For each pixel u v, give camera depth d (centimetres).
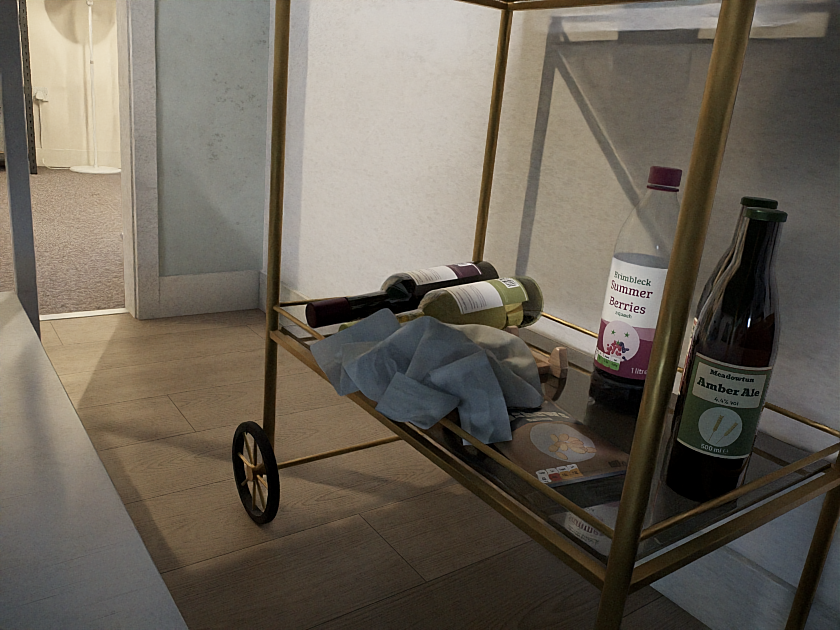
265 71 182.9
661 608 91.6
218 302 192.7
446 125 124.8
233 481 111.5
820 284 75.1
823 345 75.5
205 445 121.7
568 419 69.5
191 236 184.4
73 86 443.5
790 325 78.2
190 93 173.6
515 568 96.9
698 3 83.4
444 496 113.1
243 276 194.8
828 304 74.7
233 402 139.3
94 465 70.2
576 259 103.0
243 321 187.9
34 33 423.0
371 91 143.8
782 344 79.2
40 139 441.5
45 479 67.0
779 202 77.9
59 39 431.5
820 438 76.7
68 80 440.9
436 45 124.9
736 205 82.0
